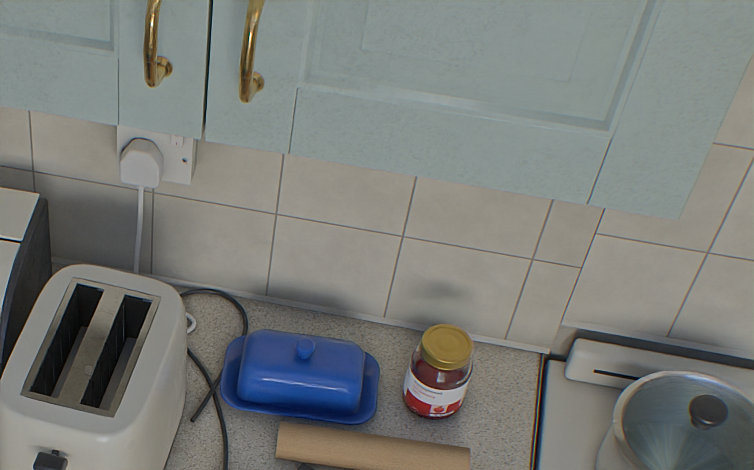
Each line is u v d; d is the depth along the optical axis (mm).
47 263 1713
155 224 1727
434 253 1649
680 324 1641
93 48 1151
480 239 1614
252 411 1676
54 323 1515
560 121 1095
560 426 1671
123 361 1571
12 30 1161
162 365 1483
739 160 1439
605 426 1671
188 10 1095
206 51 1124
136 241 1689
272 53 1108
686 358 1665
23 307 1628
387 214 1619
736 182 1462
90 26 1139
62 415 1440
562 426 1671
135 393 1458
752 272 1552
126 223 1739
